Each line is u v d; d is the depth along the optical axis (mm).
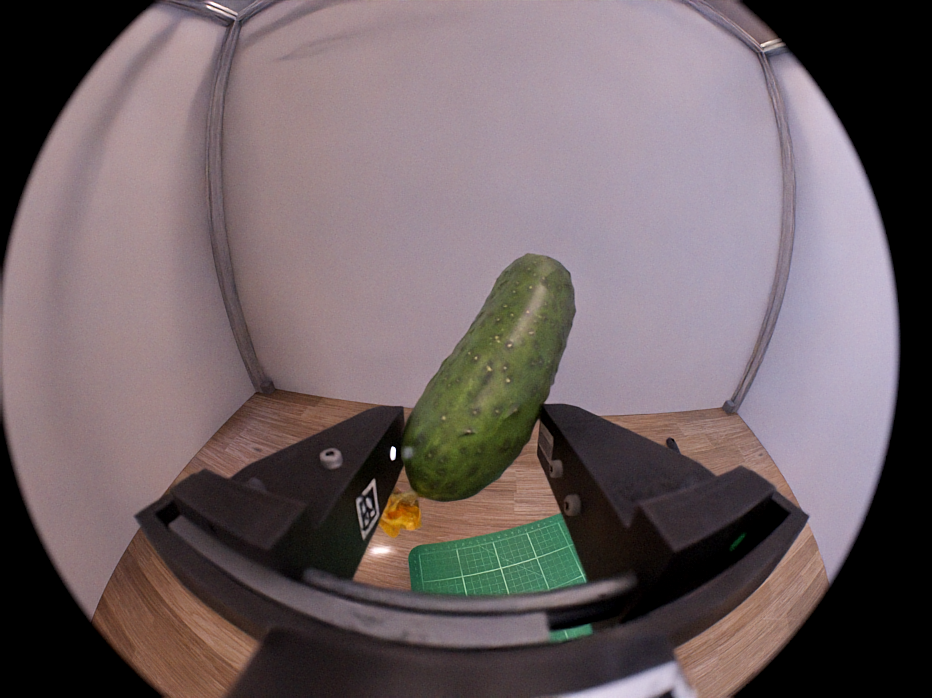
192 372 366
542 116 259
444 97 263
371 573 234
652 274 338
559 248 352
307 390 565
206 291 394
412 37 204
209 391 412
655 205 285
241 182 343
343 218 371
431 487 78
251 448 400
